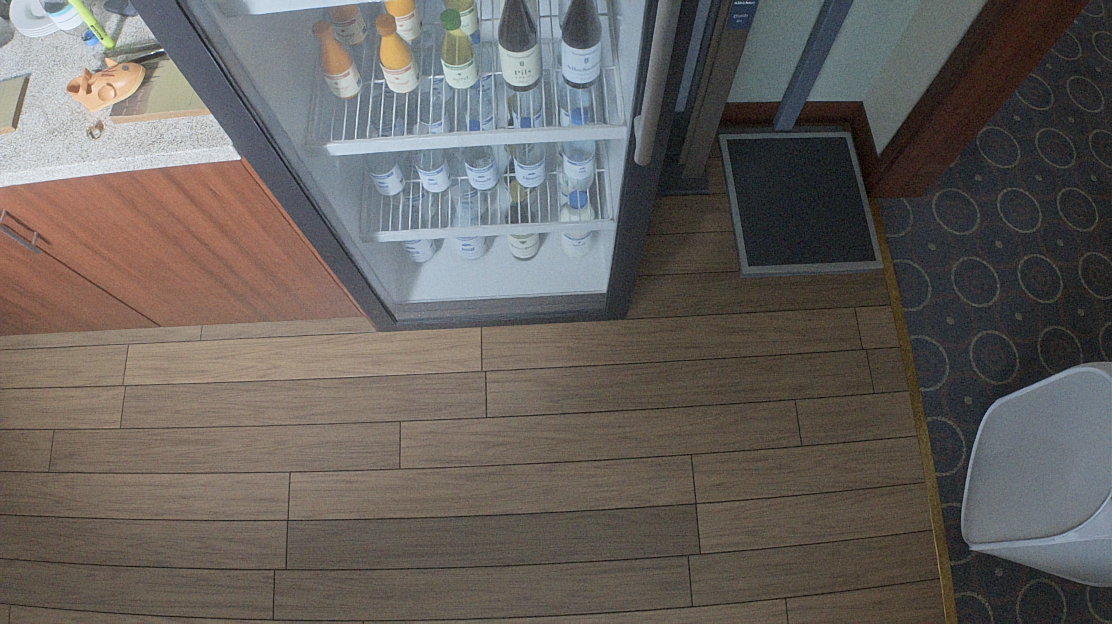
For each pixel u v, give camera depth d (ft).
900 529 5.224
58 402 5.685
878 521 5.252
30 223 3.711
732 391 5.648
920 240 6.100
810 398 5.618
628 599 5.102
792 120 6.207
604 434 5.546
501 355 5.787
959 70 4.540
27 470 5.469
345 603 5.112
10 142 3.142
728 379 5.684
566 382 5.700
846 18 5.204
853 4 5.053
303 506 5.374
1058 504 3.903
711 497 5.356
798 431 5.521
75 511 5.349
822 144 6.247
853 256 5.848
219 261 4.397
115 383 5.744
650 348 5.788
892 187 6.063
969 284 5.942
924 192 6.165
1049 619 4.911
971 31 4.327
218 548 5.255
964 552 5.138
